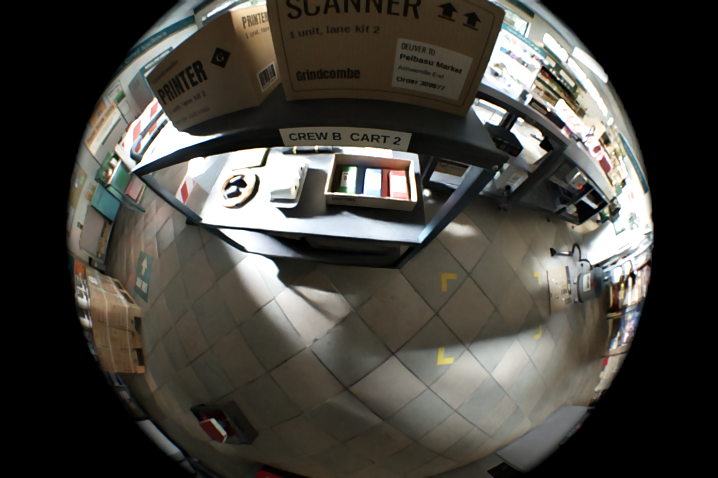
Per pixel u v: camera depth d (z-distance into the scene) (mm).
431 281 1006
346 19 112
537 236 1130
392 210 570
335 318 924
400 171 626
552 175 732
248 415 617
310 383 771
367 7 94
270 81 240
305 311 932
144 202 1224
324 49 156
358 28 125
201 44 85
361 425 662
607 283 582
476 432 545
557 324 811
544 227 1168
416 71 178
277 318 908
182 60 91
